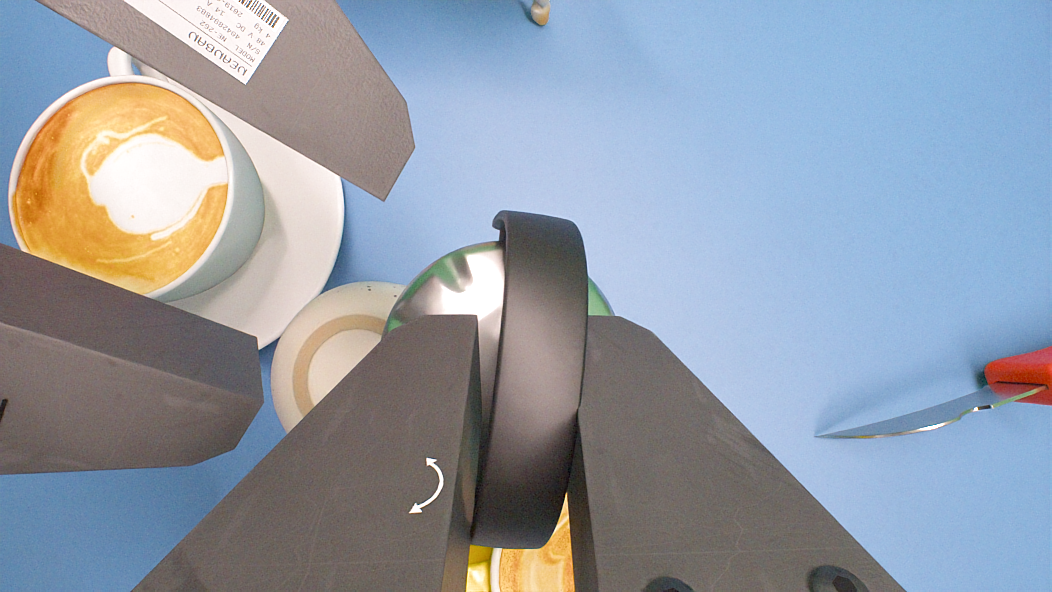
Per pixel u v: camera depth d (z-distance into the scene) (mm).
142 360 81
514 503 81
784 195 287
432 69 294
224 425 89
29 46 299
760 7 294
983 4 292
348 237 289
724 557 59
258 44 71
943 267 283
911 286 283
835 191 286
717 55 292
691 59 292
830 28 292
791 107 290
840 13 293
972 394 260
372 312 218
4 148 295
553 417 79
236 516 64
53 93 297
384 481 68
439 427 76
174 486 282
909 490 276
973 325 281
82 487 282
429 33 295
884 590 56
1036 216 284
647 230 287
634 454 72
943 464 276
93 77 297
